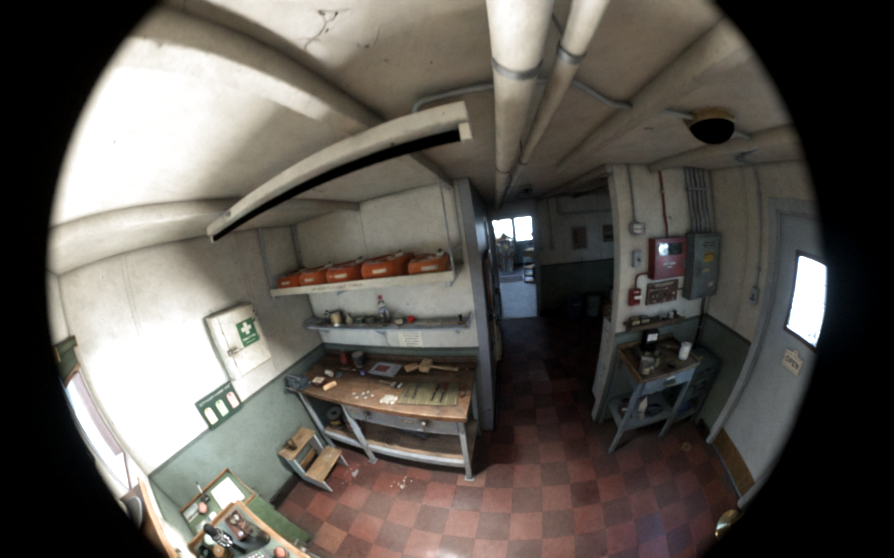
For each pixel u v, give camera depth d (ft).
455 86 1.263
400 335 5.945
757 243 1.370
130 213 0.792
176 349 2.410
